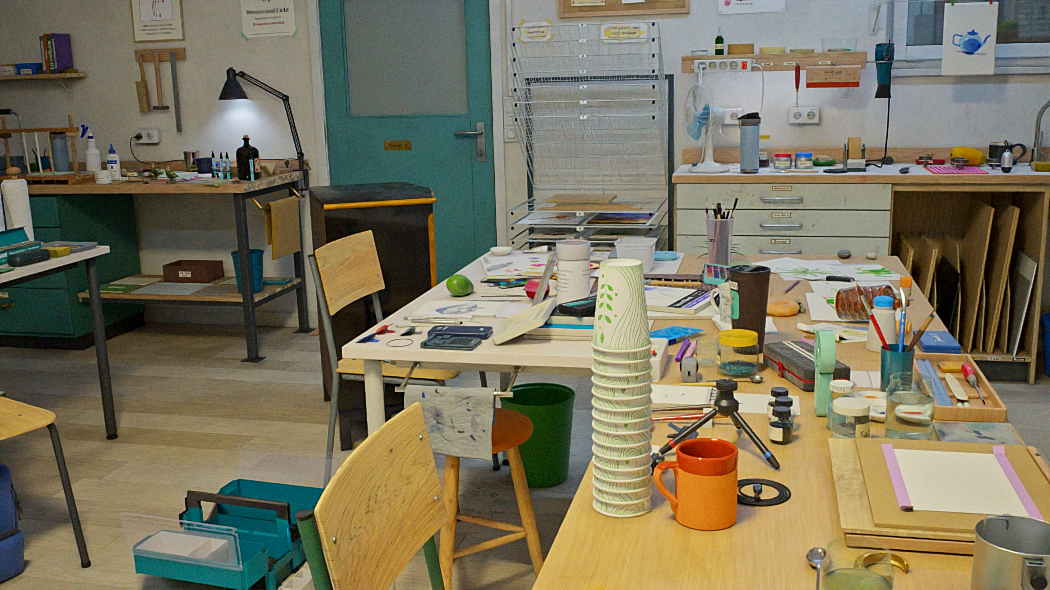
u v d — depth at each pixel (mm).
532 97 4955
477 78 5002
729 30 4674
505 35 4920
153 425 3978
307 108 5239
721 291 2273
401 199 3548
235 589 2666
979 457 1400
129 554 2880
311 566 1214
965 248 4513
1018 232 4416
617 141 4905
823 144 4686
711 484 1263
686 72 4547
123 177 4972
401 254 3590
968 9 4150
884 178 4106
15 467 3567
